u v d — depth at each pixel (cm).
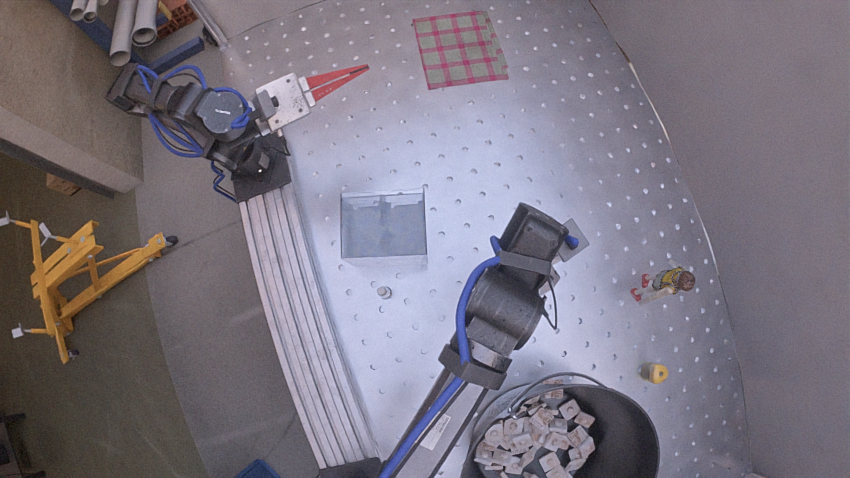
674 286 61.3
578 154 82.2
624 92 84.8
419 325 77.0
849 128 32.3
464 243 79.4
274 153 77.5
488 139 82.7
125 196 160.0
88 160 121.7
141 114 61.4
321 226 80.1
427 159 82.1
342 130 83.4
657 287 66.4
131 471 138.0
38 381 143.8
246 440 142.8
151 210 158.6
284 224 76.2
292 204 76.8
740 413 72.1
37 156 102.8
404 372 75.6
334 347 72.5
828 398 43.9
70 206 160.0
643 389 75.3
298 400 70.8
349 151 82.6
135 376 146.3
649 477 51.7
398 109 84.0
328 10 89.0
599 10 87.9
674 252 78.7
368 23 89.3
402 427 73.8
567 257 42.9
